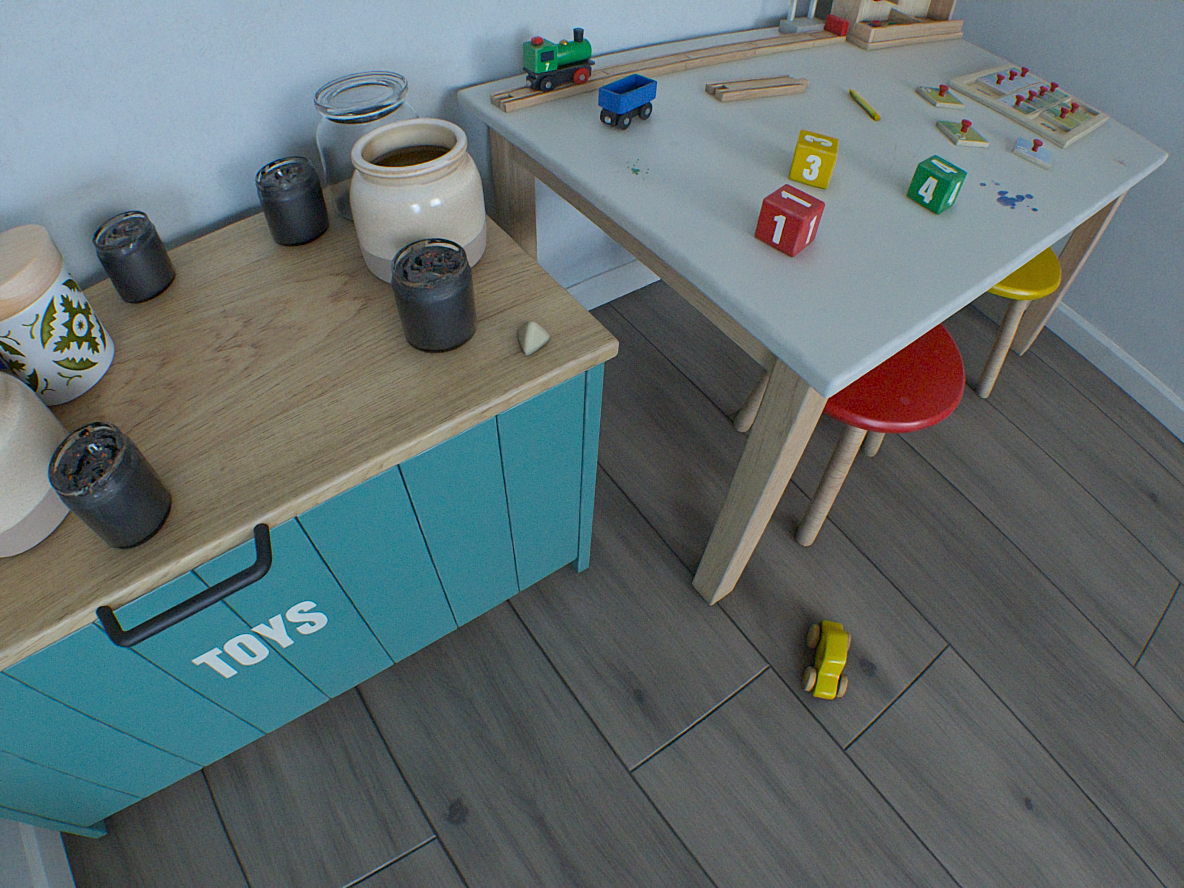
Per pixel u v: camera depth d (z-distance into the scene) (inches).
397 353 21.93
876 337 19.66
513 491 26.26
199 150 25.94
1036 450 42.64
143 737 22.31
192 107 24.42
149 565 16.60
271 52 24.90
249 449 19.28
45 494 16.25
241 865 25.87
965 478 41.03
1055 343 50.20
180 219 27.55
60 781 20.74
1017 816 27.30
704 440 42.72
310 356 21.81
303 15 24.56
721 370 46.70
